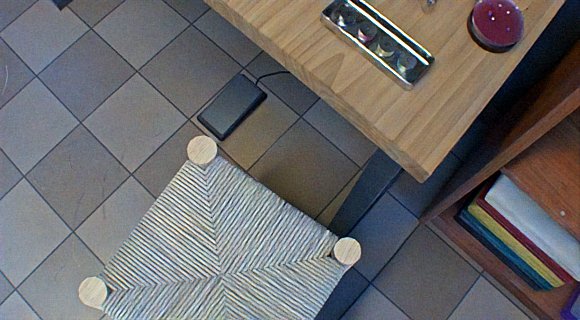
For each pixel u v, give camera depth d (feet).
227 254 2.830
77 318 3.952
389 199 4.407
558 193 2.893
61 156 4.379
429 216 4.128
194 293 2.745
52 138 4.427
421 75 1.906
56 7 4.862
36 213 4.206
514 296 4.176
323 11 1.971
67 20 4.819
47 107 4.519
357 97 1.926
